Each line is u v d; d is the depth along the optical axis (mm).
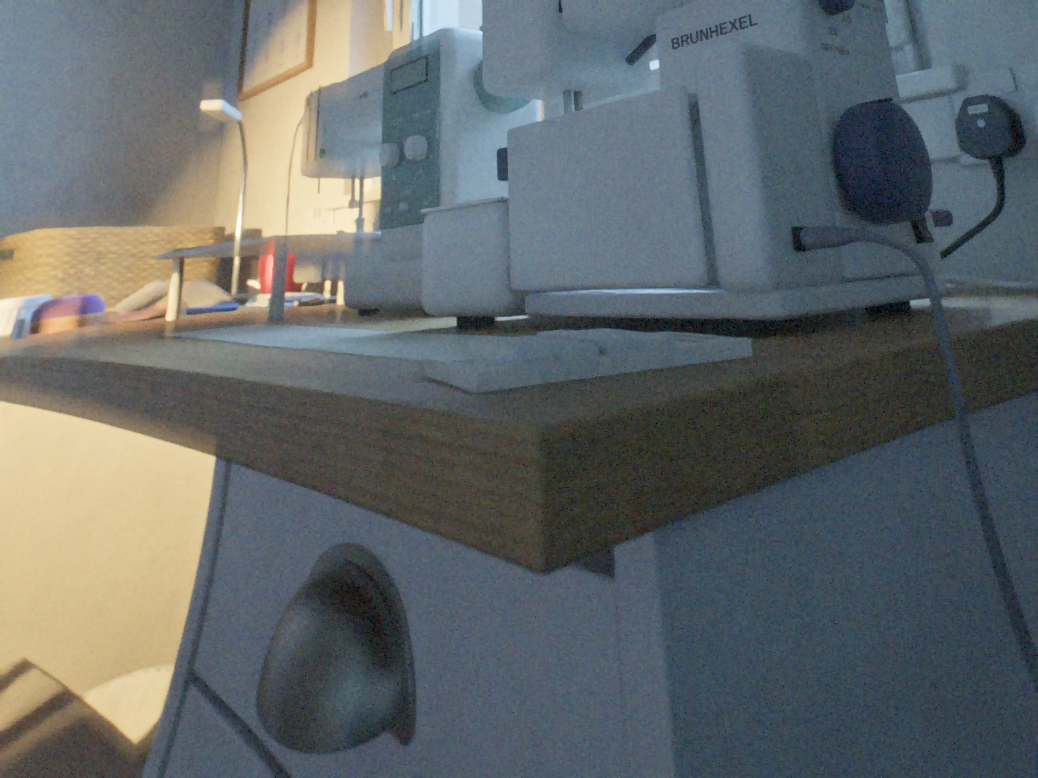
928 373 338
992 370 376
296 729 307
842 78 480
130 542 1437
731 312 397
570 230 478
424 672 300
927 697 292
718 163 412
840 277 422
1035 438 404
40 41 2097
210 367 409
